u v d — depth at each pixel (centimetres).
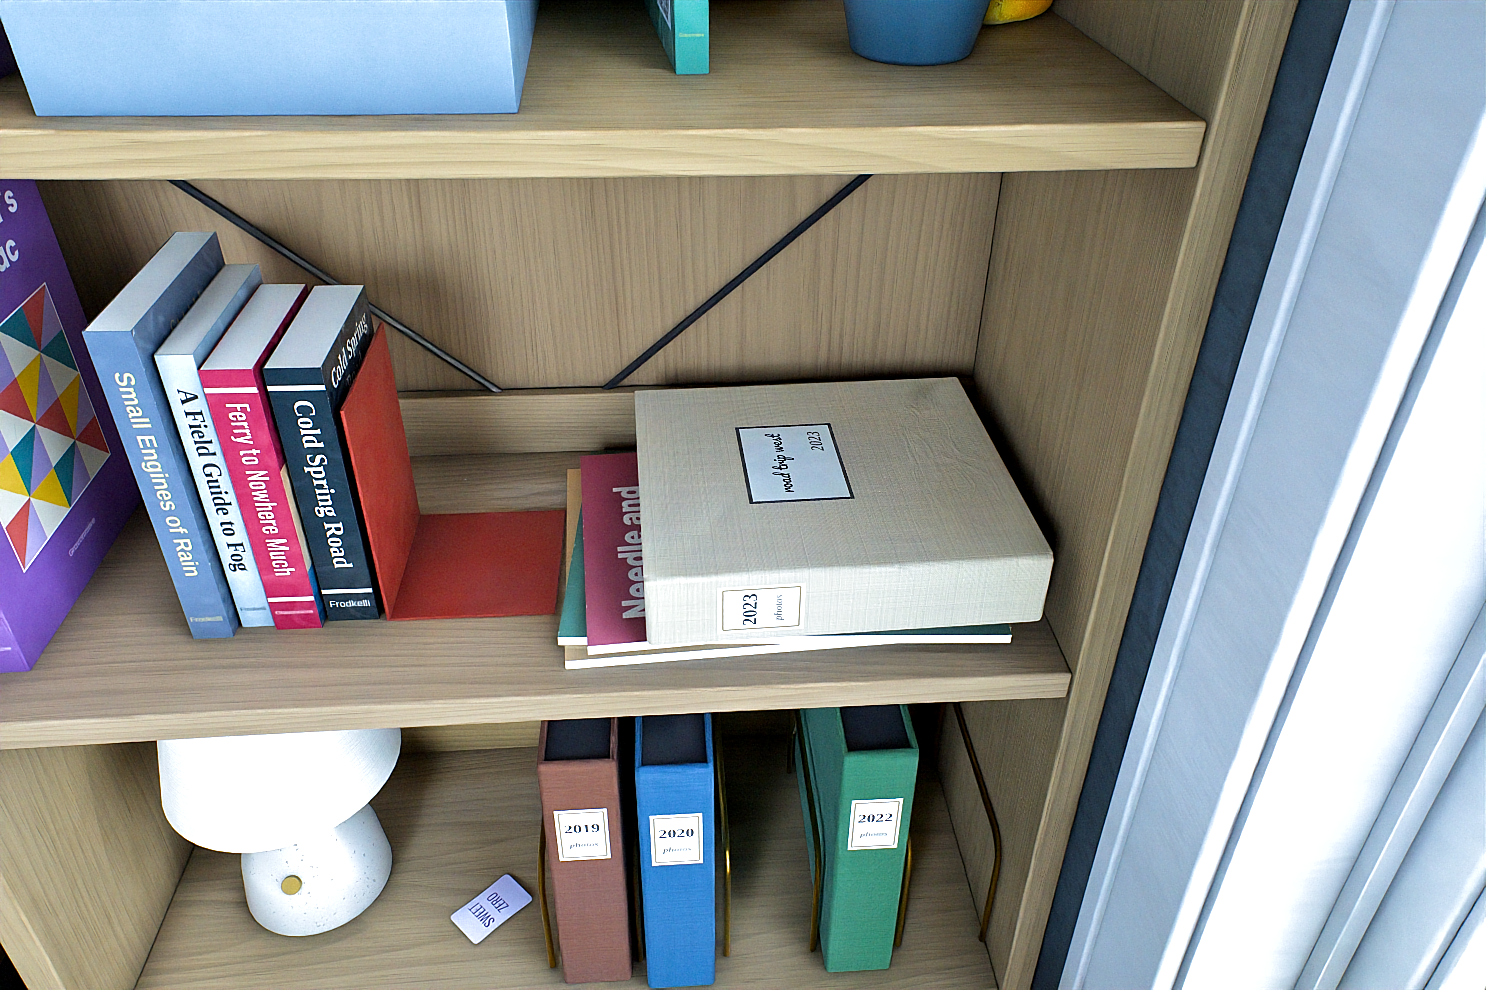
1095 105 49.6
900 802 74.0
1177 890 59.7
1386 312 41.0
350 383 64.2
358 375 63.6
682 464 71.1
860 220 77.4
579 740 72.9
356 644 67.1
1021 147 47.6
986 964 85.4
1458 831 51.7
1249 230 52.7
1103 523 60.3
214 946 86.1
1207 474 53.6
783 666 65.9
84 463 71.7
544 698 63.7
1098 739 73.4
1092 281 60.9
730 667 65.7
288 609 67.3
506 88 47.0
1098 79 53.1
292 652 66.5
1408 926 55.5
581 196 75.1
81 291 76.4
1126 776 64.5
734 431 74.5
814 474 70.3
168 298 60.4
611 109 48.4
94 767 78.5
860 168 47.6
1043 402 69.3
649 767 70.4
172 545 63.4
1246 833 55.3
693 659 66.3
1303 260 45.7
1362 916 57.8
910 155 47.4
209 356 59.4
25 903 70.3
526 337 80.6
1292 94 49.0
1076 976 74.3
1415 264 39.4
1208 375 57.0
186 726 62.8
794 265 79.0
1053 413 67.6
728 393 78.8
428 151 45.9
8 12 43.7
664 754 71.9
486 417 82.8
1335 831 55.7
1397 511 44.4
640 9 64.9
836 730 74.0
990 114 48.4
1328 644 48.3
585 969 82.5
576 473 81.4
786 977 84.2
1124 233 56.5
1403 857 55.2
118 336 56.2
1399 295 40.3
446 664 65.7
